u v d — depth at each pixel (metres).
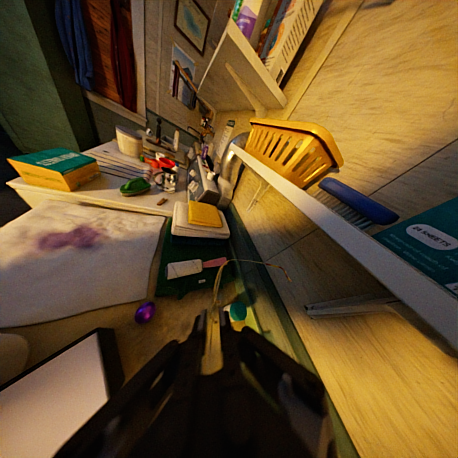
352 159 0.193
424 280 0.058
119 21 0.926
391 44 0.168
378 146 0.168
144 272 0.309
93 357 0.145
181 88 1.375
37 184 0.318
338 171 0.208
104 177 0.463
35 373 0.120
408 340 0.128
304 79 0.291
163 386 0.071
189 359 0.066
